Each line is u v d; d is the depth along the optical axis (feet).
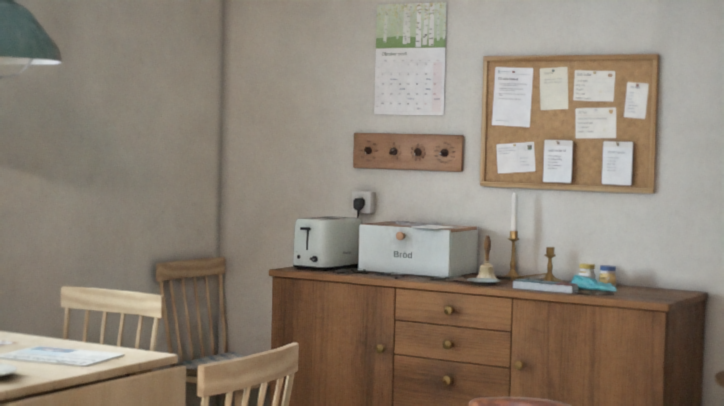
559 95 15.459
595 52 15.254
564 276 15.534
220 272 17.837
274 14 17.516
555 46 15.503
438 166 16.280
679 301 13.730
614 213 15.197
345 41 16.969
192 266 17.415
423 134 16.377
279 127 17.531
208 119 17.748
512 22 15.773
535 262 15.717
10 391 10.278
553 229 15.587
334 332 15.518
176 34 17.088
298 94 17.361
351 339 15.401
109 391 11.118
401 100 16.556
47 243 15.256
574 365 13.996
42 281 15.215
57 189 15.356
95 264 15.969
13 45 10.835
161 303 13.527
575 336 13.981
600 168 15.232
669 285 14.893
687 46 14.704
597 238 15.311
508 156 15.816
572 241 15.470
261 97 17.664
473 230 15.861
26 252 14.977
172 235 17.205
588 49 15.297
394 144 16.585
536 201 15.686
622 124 15.081
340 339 15.478
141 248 16.686
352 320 15.386
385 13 16.635
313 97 17.244
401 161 16.544
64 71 15.366
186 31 17.261
